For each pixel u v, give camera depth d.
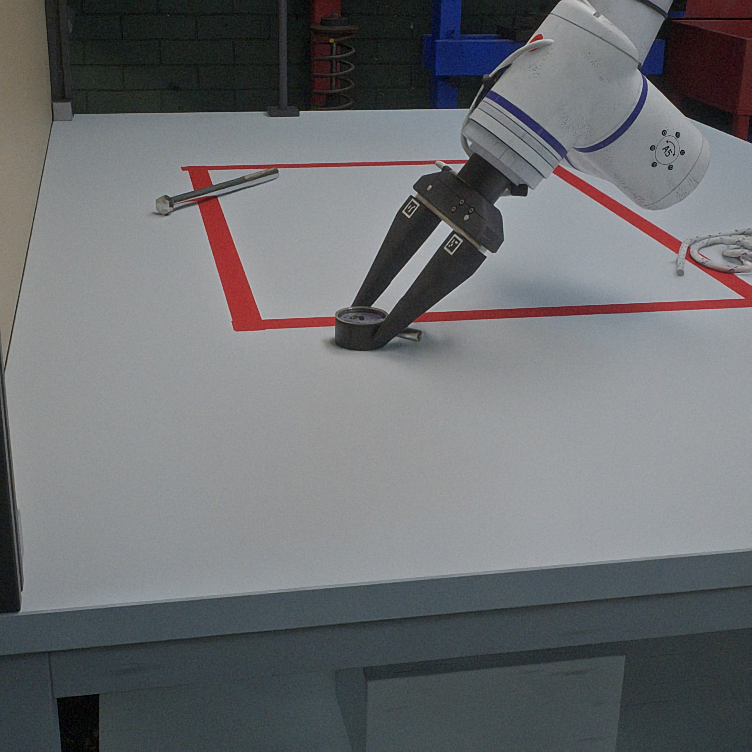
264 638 0.868
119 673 0.855
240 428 1.095
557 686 1.551
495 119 1.229
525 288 1.495
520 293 1.476
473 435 1.091
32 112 1.865
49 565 0.870
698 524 0.945
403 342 1.310
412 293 1.258
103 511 0.946
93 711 2.080
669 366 1.259
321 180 2.018
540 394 1.182
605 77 1.220
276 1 3.868
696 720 1.707
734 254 1.605
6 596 0.807
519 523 0.941
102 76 3.849
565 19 1.217
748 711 1.728
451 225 1.273
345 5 3.912
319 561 0.883
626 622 0.925
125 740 1.643
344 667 0.890
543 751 1.584
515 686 1.538
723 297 1.477
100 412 1.122
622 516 0.955
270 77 3.947
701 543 0.918
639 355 1.287
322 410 1.136
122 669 0.855
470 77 4.070
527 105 1.218
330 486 0.993
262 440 1.072
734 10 4.013
